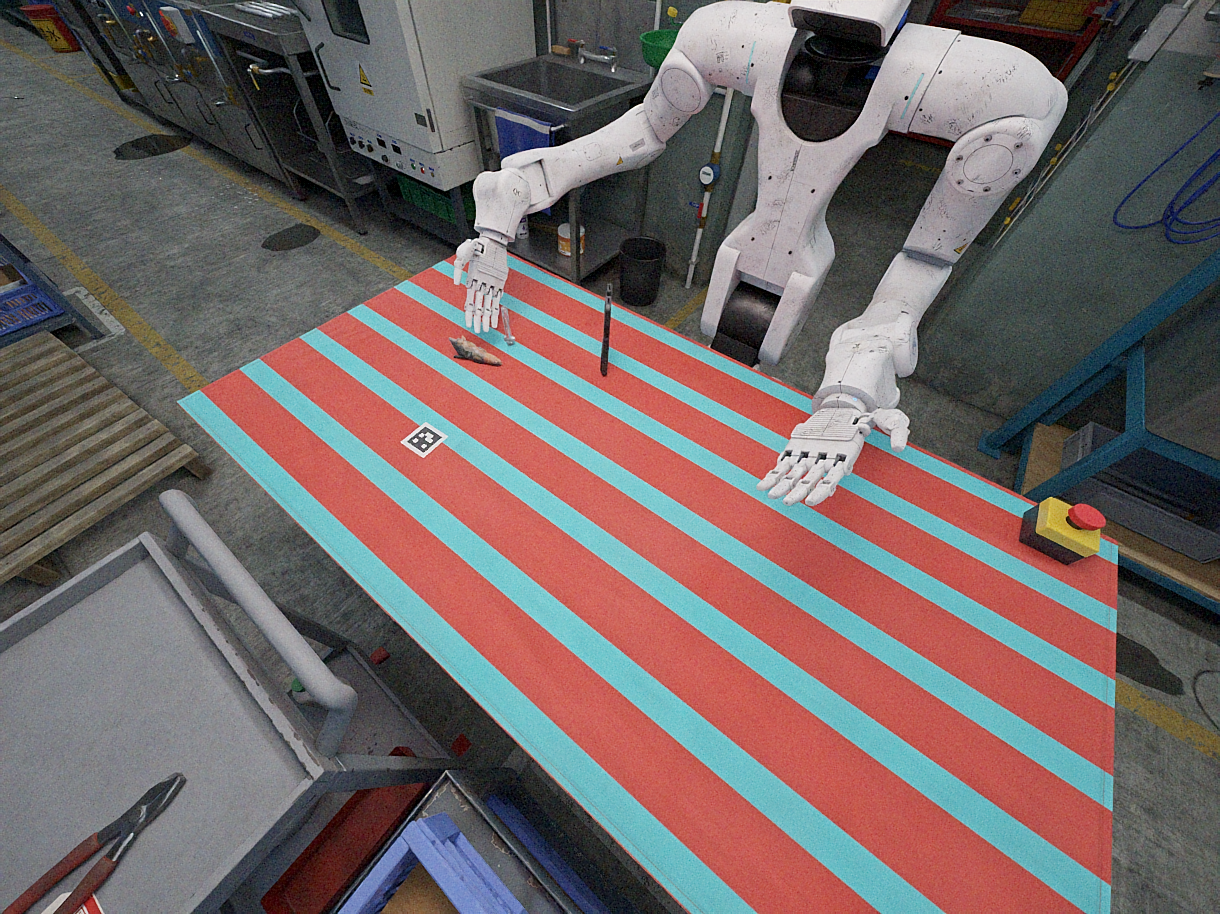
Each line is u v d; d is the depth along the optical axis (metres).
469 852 0.539
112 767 0.464
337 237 2.605
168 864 0.421
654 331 0.975
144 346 1.985
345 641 1.055
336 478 0.719
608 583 0.627
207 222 2.664
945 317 1.779
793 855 0.458
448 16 1.681
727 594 0.623
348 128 2.199
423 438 0.774
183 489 1.549
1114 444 1.174
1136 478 1.481
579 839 1.023
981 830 0.475
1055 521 0.650
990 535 0.693
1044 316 1.584
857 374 0.527
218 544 0.518
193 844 0.430
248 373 0.857
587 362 0.907
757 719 0.532
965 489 0.745
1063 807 0.489
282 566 1.393
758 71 0.613
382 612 1.317
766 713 0.536
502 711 0.528
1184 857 1.037
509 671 0.555
